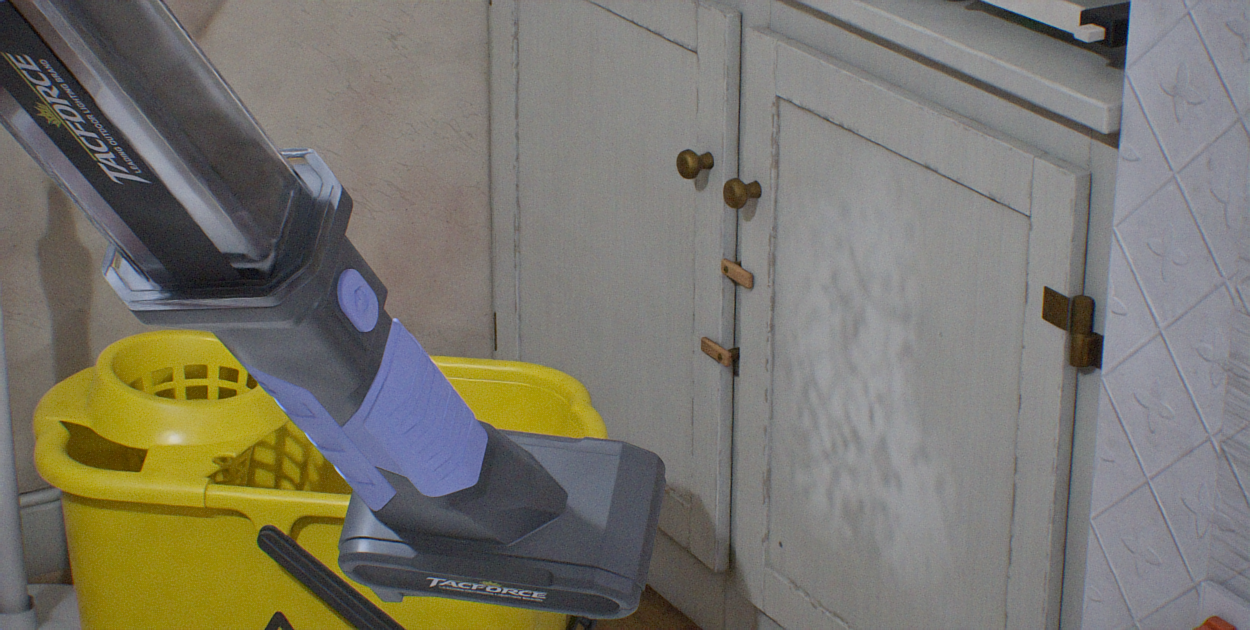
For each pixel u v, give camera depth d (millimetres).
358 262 712
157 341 2511
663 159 2801
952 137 2333
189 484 2317
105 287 3010
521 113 3073
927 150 2370
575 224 3006
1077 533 2314
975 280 2352
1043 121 2248
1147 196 2113
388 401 730
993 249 2320
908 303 2450
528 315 3156
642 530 791
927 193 2391
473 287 3256
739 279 2683
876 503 2562
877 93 2422
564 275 3054
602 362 3011
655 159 2816
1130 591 2227
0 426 2746
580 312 3036
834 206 2529
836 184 2519
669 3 2720
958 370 2400
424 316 3234
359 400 725
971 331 2371
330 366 709
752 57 2599
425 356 745
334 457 758
